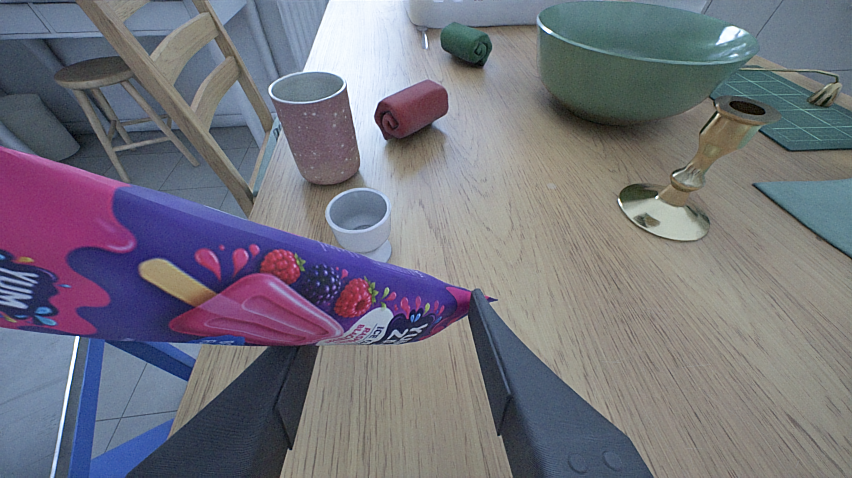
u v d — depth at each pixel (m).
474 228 0.294
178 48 0.637
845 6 1.192
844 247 0.278
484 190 0.331
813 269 0.265
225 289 0.069
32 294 0.056
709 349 0.218
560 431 0.088
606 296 0.246
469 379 0.204
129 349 0.447
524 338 0.222
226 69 0.793
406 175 0.347
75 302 0.059
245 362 0.210
